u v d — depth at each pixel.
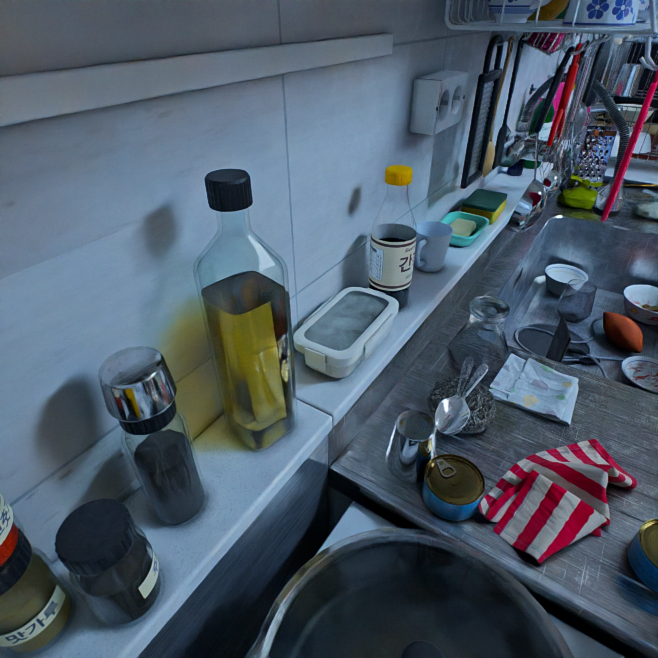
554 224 1.238
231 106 0.375
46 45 0.251
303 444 0.468
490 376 0.706
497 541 0.491
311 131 0.475
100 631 0.329
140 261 0.350
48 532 0.360
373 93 0.553
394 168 0.568
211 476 0.437
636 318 1.127
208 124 0.361
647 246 1.154
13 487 0.322
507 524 0.503
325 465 0.551
